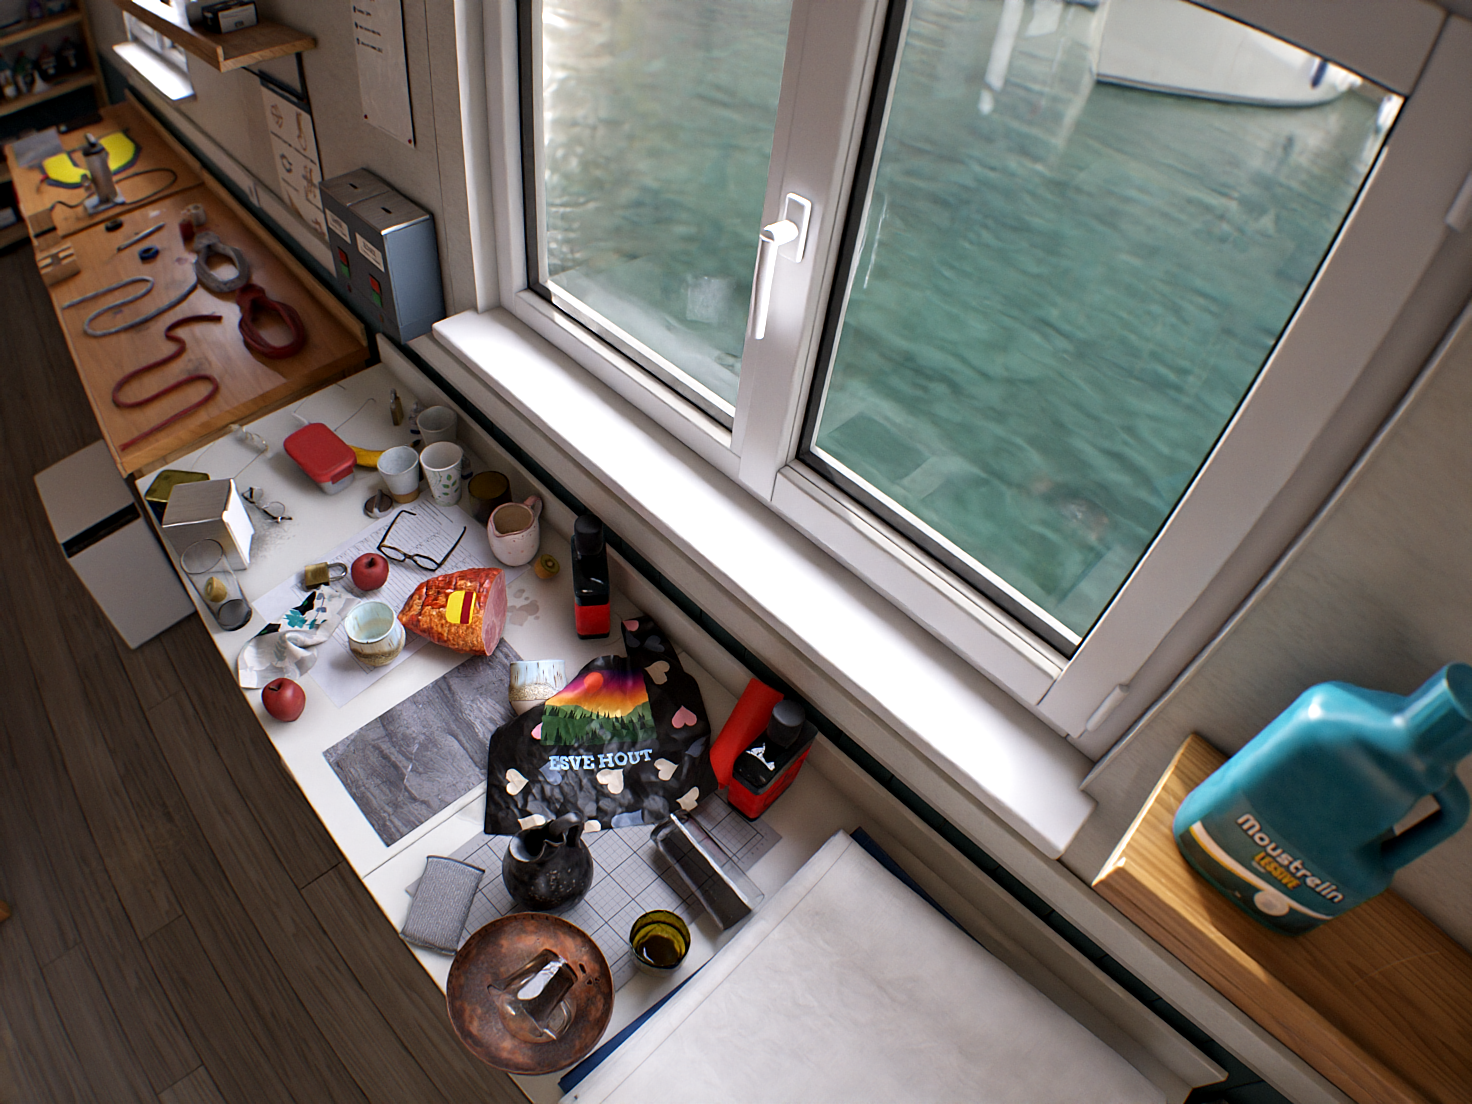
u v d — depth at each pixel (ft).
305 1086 4.885
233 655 4.076
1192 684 2.270
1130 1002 3.041
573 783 3.815
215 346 5.970
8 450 8.845
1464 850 1.734
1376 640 1.752
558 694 3.848
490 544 4.627
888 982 3.065
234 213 7.531
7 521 8.053
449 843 3.559
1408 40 1.154
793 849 3.728
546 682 3.876
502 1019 2.998
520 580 4.658
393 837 3.532
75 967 5.068
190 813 6.187
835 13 2.094
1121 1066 2.802
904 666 3.166
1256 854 1.787
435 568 4.589
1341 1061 1.572
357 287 4.897
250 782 6.487
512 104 3.634
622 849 3.638
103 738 6.496
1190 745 2.283
